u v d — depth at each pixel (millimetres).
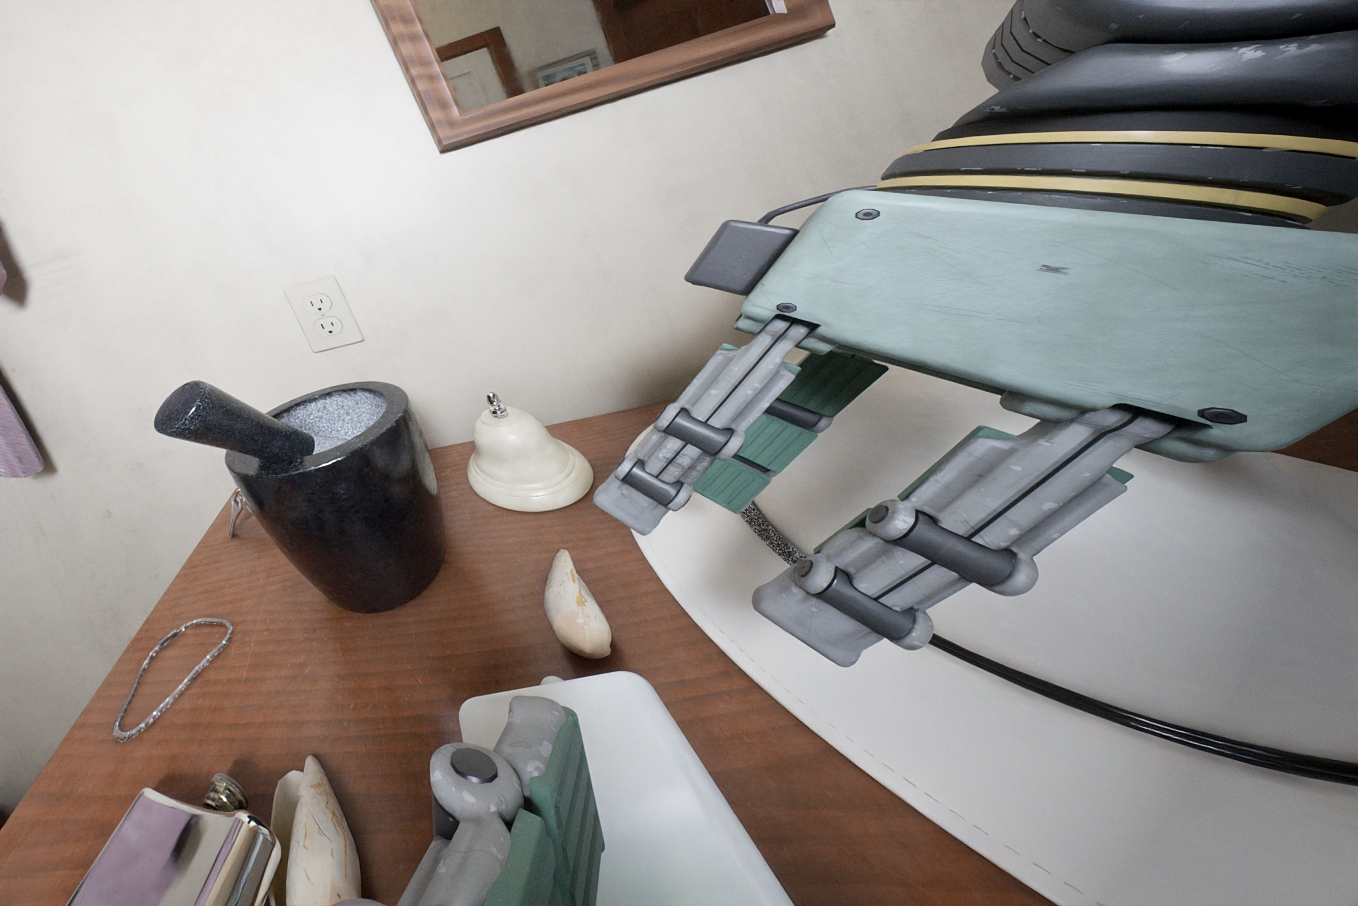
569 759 69
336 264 456
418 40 403
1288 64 75
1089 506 89
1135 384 81
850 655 116
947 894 111
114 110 472
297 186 453
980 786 125
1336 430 201
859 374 153
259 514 241
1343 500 171
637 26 386
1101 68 88
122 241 486
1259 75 77
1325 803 107
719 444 129
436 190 435
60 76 477
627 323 422
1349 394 68
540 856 52
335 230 452
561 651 198
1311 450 195
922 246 99
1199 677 119
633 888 86
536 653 200
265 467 237
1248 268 73
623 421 382
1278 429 72
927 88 371
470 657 207
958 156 106
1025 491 92
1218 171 80
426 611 240
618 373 428
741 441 127
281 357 474
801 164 389
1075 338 85
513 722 76
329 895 127
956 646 153
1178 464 137
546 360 436
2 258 509
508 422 328
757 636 180
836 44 377
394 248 446
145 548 522
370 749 179
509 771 63
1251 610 115
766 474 175
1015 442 96
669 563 225
